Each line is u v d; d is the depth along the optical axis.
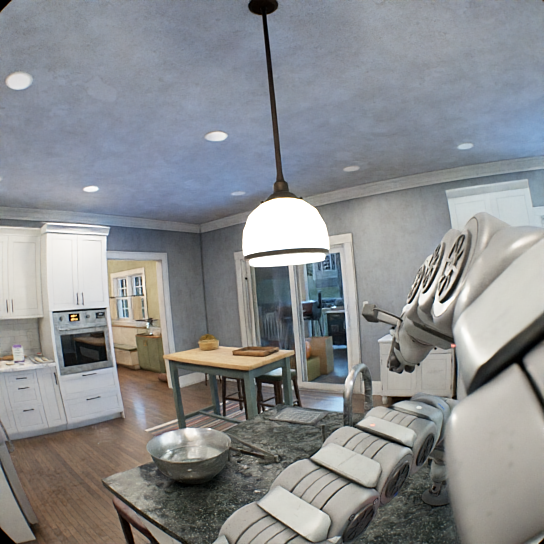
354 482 0.300
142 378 5.948
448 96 1.954
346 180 4.052
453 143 2.823
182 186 3.738
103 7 0.945
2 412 2.425
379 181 4.108
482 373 0.084
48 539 1.155
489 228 0.154
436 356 3.427
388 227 4.168
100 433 3.174
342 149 3.040
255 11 1.173
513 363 0.083
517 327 0.078
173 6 1.072
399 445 0.342
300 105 2.172
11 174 2.346
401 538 0.546
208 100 1.988
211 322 5.956
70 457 2.448
